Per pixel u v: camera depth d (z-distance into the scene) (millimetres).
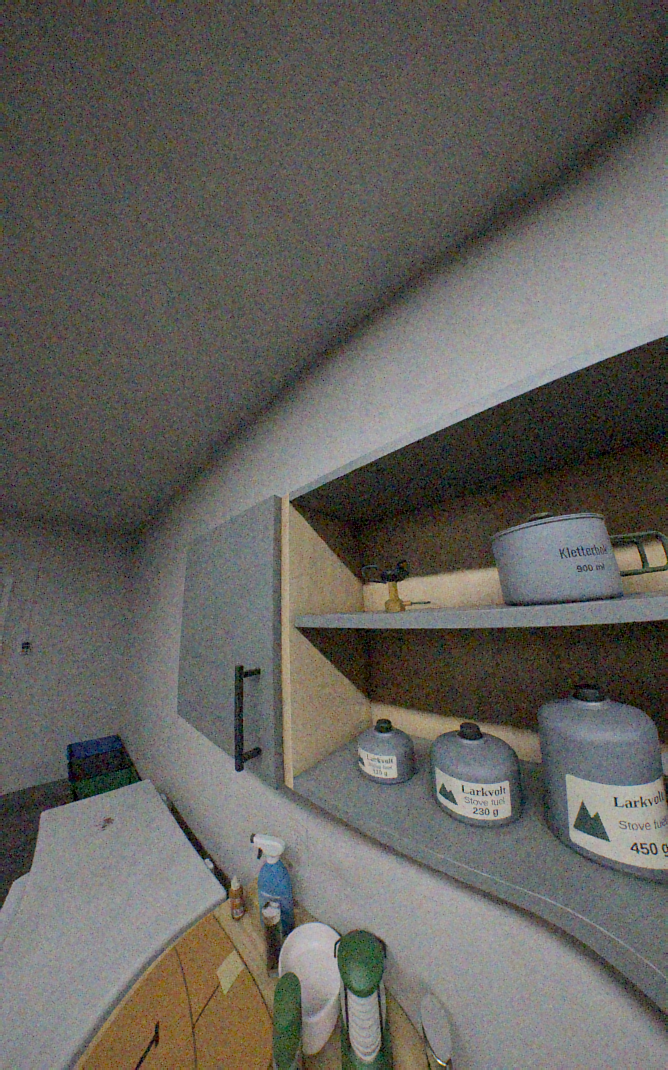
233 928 490
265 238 572
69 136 362
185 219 506
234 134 378
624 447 322
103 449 1358
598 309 374
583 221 394
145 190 435
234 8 295
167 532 1952
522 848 200
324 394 866
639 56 342
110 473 1607
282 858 639
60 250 502
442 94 348
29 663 1927
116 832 803
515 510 416
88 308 663
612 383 216
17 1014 411
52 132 359
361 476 392
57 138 363
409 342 653
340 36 308
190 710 572
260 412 1183
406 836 237
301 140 395
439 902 374
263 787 741
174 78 326
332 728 433
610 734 190
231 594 517
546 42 324
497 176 445
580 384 221
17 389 879
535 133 384
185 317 751
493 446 324
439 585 483
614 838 166
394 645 522
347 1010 323
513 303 479
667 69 351
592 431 290
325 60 320
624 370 200
